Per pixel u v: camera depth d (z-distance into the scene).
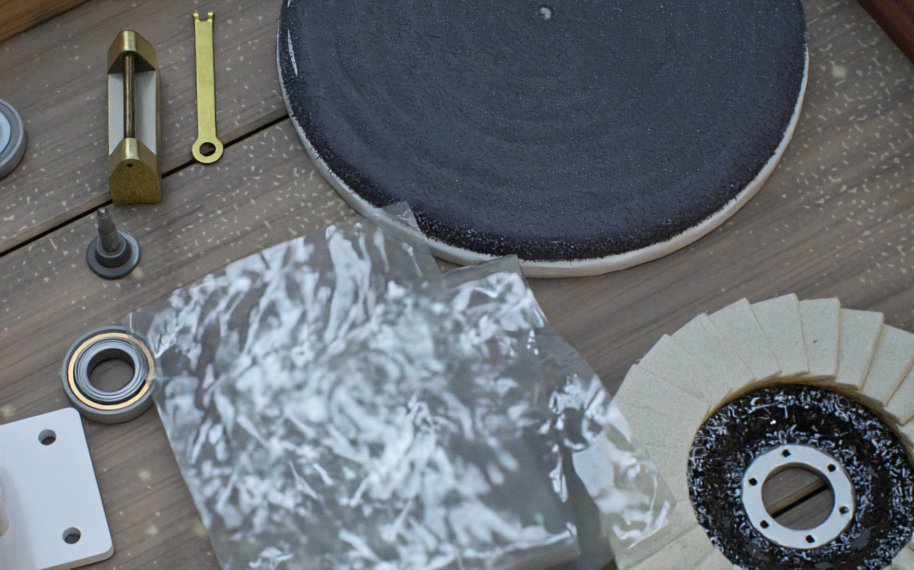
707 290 0.689
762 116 0.697
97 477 0.668
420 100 0.705
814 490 0.657
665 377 0.660
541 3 0.721
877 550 0.637
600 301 0.689
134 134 0.697
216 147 0.721
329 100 0.706
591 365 0.678
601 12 0.719
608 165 0.690
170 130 0.727
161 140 0.725
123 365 0.686
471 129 0.699
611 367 0.678
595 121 0.698
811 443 0.659
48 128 0.729
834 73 0.726
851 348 0.660
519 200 0.686
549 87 0.705
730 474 0.655
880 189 0.704
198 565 0.652
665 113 0.699
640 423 0.651
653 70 0.707
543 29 0.717
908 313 0.682
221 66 0.738
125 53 0.710
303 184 0.714
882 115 0.717
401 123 0.701
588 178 0.688
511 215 0.683
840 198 0.703
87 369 0.677
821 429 0.660
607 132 0.696
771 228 0.699
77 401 0.672
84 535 0.652
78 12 0.752
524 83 0.707
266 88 0.733
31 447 0.667
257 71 0.736
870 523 0.645
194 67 0.738
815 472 0.657
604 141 0.695
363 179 0.695
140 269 0.702
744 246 0.696
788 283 0.689
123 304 0.696
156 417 0.676
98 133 0.727
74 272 0.702
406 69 0.711
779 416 0.661
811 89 0.723
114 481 0.667
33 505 0.657
